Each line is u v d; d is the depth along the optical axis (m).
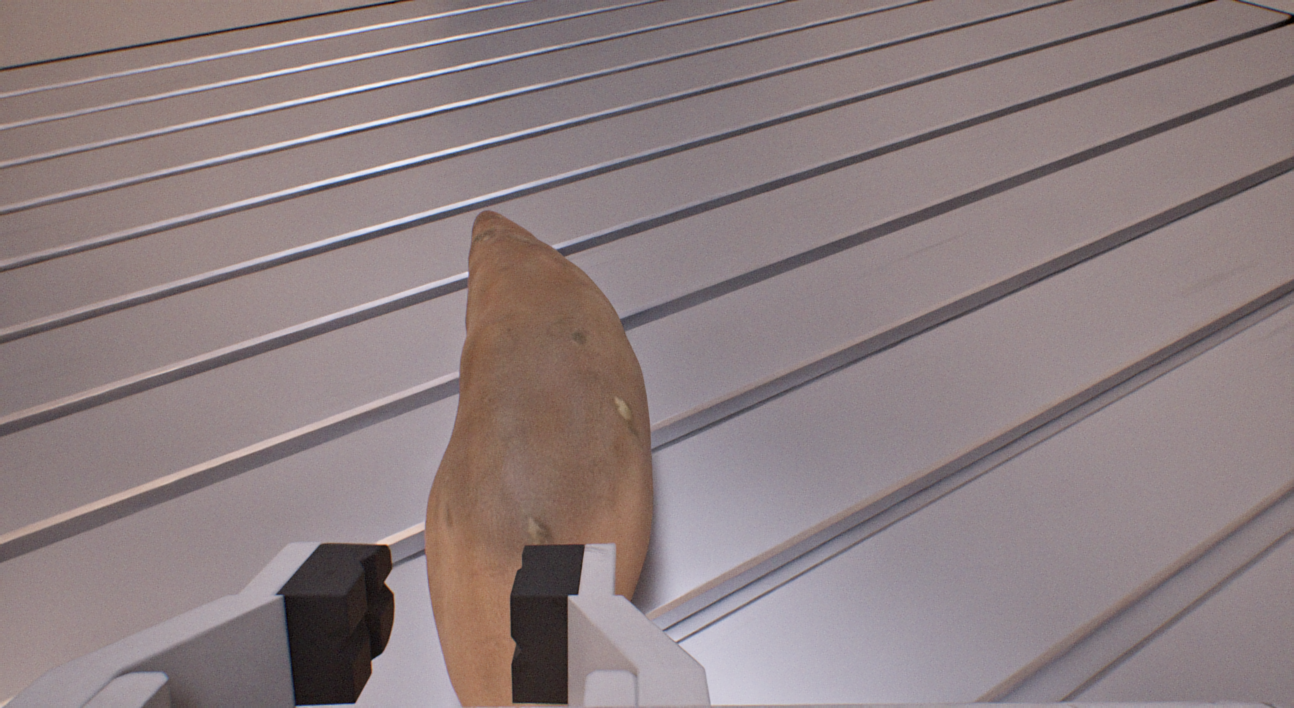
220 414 0.235
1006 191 0.327
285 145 0.384
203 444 0.226
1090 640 0.184
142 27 0.497
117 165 0.368
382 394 0.240
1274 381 0.235
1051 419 0.240
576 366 0.174
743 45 0.473
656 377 0.243
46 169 0.367
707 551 0.193
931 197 0.325
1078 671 0.179
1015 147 0.359
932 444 0.218
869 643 0.173
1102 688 0.164
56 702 0.070
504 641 0.138
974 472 0.225
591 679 0.076
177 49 0.494
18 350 0.262
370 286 0.285
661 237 0.306
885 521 0.212
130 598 0.187
